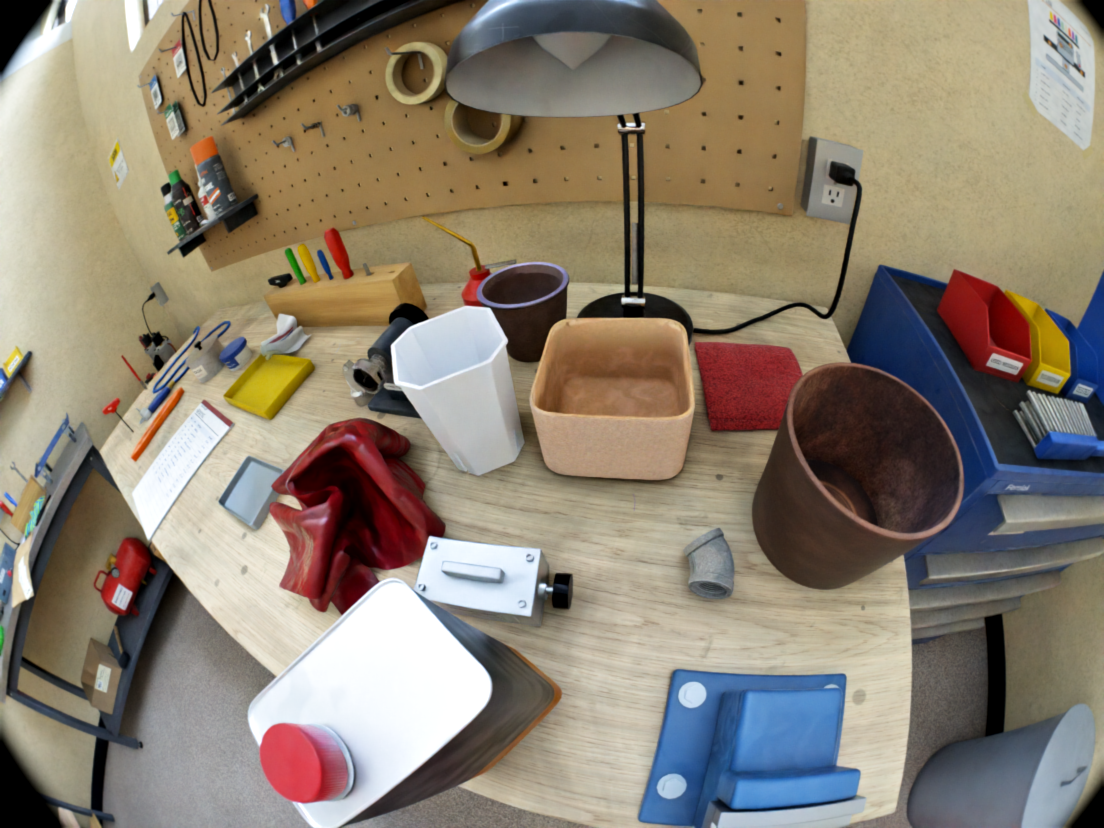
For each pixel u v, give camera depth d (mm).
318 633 279
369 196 595
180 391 617
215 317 933
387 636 117
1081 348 205
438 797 671
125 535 960
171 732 579
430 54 361
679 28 105
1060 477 160
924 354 339
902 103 269
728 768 141
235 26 278
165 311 1191
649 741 207
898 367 403
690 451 386
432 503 376
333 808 65
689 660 248
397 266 590
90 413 797
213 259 809
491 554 288
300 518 281
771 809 99
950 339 331
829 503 193
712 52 319
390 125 481
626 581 302
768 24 262
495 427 352
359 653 112
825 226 462
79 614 532
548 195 540
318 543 272
